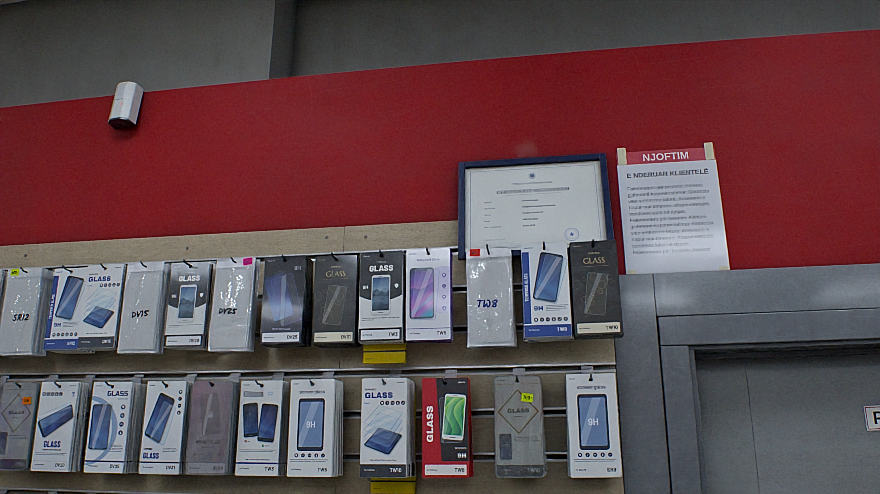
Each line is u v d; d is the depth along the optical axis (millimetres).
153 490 1451
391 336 1361
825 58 1496
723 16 1889
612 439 1241
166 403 1398
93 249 1638
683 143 1495
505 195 1507
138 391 1455
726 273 1397
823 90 1476
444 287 1372
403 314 1380
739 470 1387
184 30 1976
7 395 1461
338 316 1406
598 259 1337
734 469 1389
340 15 2093
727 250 1415
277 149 1654
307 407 1349
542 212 1476
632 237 1455
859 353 1386
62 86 1995
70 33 2047
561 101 1569
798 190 1426
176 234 1635
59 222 1699
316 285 1430
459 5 2035
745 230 1421
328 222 1579
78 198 1710
